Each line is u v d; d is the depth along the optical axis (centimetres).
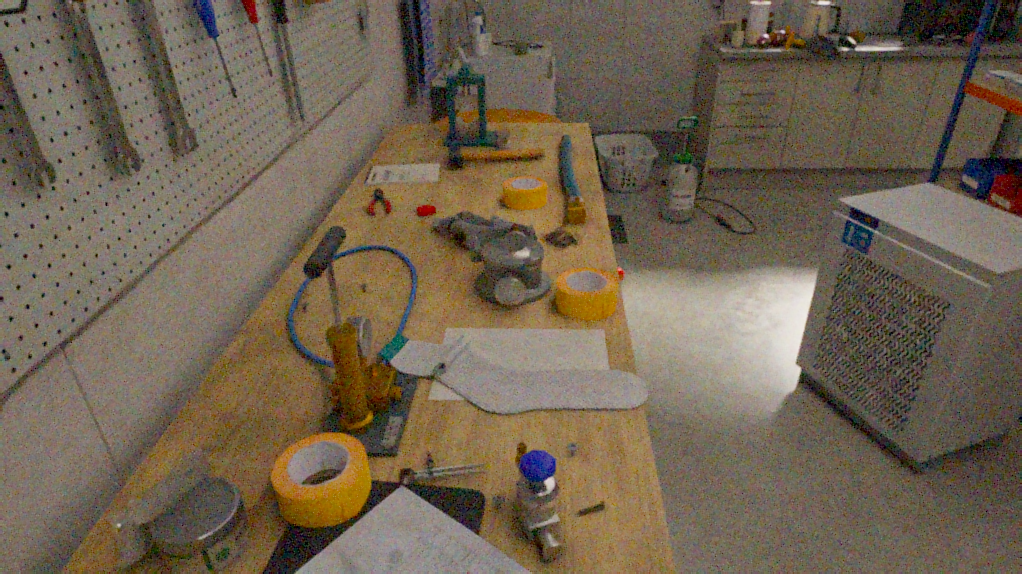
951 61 375.0
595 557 77.3
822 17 381.0
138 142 94.0
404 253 149.4
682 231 369.4
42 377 79.6
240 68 125.0
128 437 96.1
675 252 346.5
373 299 131.4
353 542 79.2
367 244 154.0
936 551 181.6
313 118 164.1
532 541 78.8
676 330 281.2
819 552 182.1
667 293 308.9
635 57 437.1
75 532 85.4
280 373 110.3
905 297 215.0
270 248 144.9
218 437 96.8
